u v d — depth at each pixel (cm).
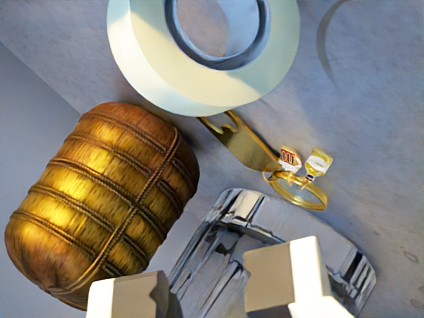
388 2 24.2
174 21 23.9
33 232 37.4
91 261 37.3
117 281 16.8
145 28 23.3
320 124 33.0
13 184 48.5
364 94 29.3
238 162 41.0
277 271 15.8
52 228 37.3
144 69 23.6
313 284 15.3
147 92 24.7
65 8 36.8
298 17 25.5
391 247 39.5
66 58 41.7
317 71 29.8
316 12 26.7
